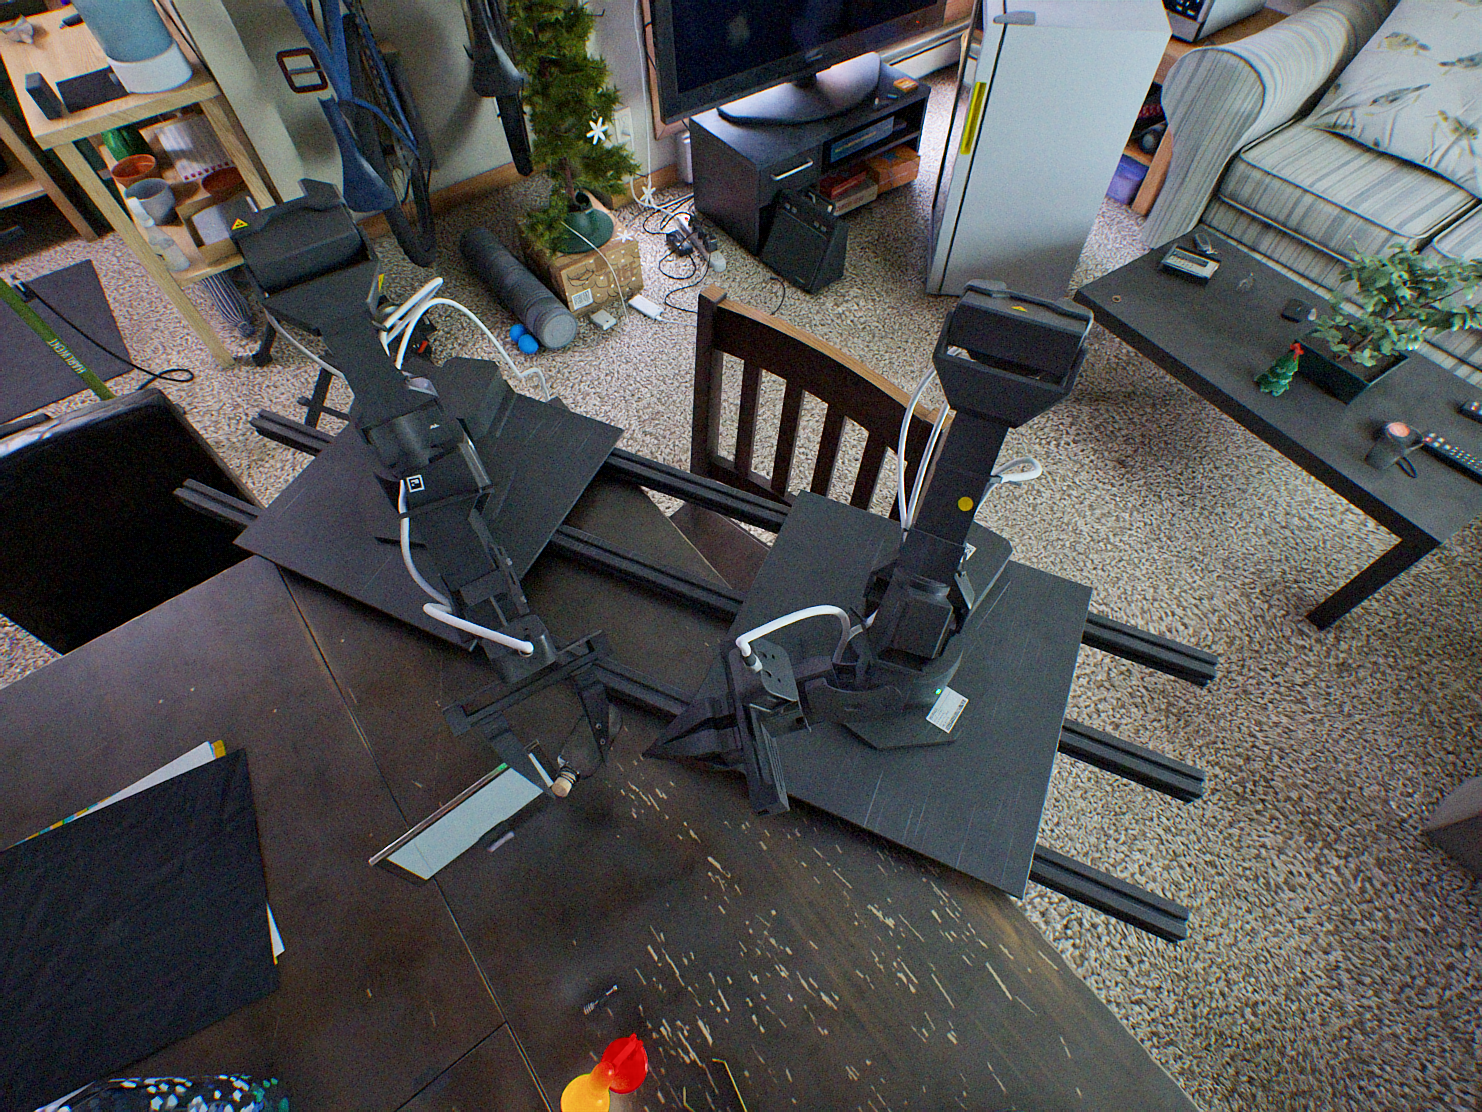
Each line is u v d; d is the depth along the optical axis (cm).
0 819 84.2
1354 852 162.1
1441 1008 146.2
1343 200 219.4
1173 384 239.9
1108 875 75.0
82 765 87.4
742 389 118.7
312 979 74.7
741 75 256.1
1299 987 148.8
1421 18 217.9
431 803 83.9
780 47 256.7
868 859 79.3
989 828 77.2
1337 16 234.4
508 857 80.5
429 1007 73.0
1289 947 152.6
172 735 89.1
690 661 92.5
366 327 65.4
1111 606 196.7
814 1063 69.7
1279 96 225.8
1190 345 192.5
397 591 95.0
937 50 338.9
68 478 113.4
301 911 78.1
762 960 74.4
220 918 77.7
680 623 95.4
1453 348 216.4
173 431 117.2
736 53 249.4
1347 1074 140.9
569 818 82.5
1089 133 213.8
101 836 82.6
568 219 250.0
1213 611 195.0
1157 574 201.6
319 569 97.2
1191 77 234.8
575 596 98.1
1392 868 160.2
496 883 79.1
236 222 64.0
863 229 289.8
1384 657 186.6
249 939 76.5
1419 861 160.8
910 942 74.9
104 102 198.1
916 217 293.1
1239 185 237.4
